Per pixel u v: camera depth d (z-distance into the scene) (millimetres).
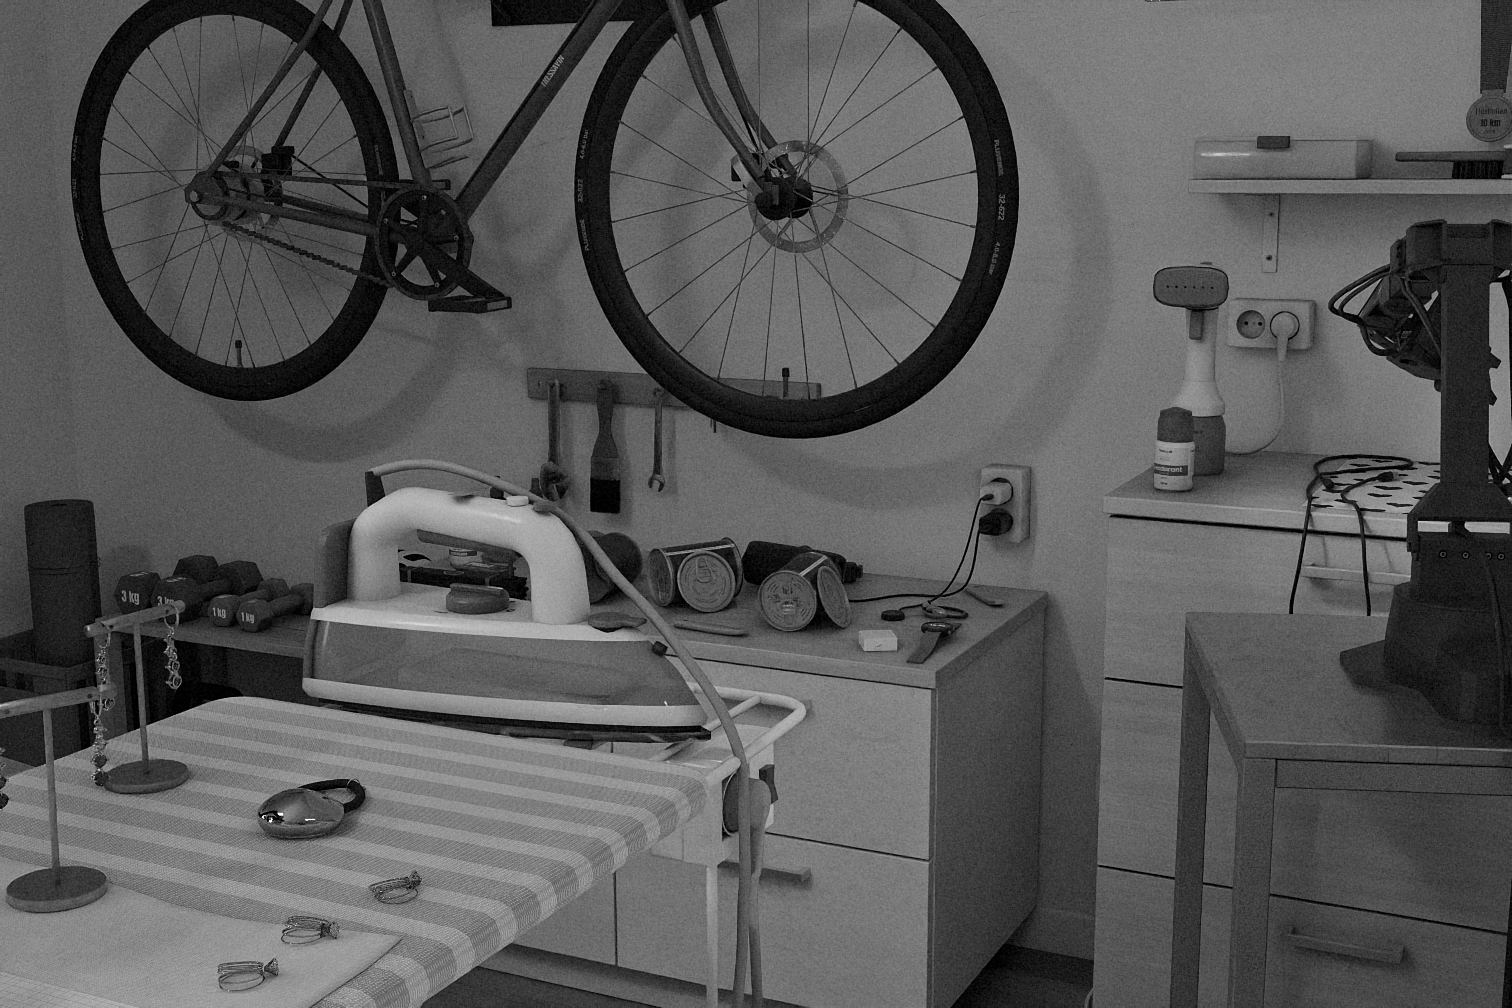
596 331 3085
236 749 1068
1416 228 1818
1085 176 2676
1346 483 2345
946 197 2774
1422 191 2319
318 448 3391
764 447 2983
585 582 1164
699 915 2591
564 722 1145
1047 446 2771
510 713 1150
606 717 1138
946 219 2520
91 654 3364
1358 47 2482
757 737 1189
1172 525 2250
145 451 3582
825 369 2911
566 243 3082
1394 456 2524
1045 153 2696
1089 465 2747
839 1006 2514
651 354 2743
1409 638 1779
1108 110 2645
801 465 2959
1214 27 2560
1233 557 2224
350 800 983
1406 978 2218
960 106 2470
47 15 3503
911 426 2863
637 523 3114
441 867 889
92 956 791
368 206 2926
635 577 2800
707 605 2668
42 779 1018
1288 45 2521
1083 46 2645
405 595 1231
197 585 3280
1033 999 2741
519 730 1147
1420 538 1783
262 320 3398
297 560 3459
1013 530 2768
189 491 3549
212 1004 745
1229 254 2604
